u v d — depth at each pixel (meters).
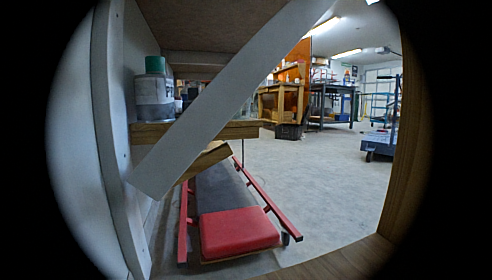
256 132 0.515
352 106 3.339
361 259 0.211
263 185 1.089
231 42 1.033
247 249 0.491
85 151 0.280
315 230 0.675
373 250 0.223
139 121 0.444
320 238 0.628
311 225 0.708
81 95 0.271
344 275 0.190
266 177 1.209
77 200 0.239
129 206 0.382
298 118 3.019
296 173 1.276
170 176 0.363
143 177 0.347
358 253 0.223
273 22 0.365
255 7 0.629
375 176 1.171
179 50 1.161
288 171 1.316
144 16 0.655
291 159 1.603
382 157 1.605
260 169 1.358
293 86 2.927
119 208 0.355
